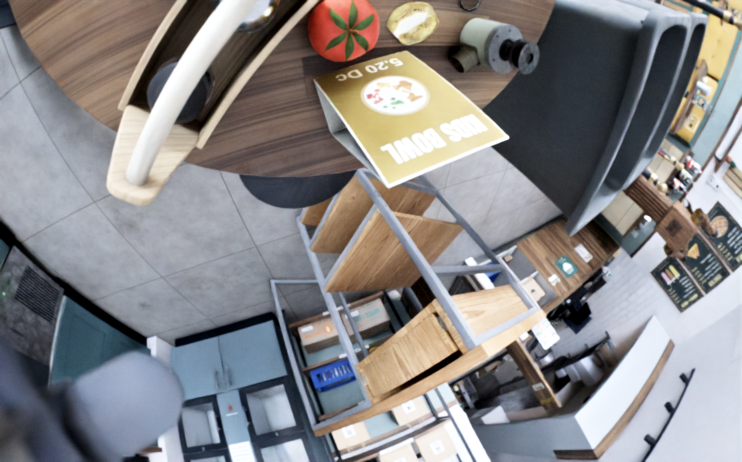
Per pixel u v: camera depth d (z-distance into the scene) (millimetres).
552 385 3506
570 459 1573
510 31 190
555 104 374
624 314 2554
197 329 1749
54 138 556
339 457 1479
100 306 1190
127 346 1296
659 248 1937
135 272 1150
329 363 1706
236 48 170
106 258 1006
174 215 1039
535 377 1798
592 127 318
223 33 78
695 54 203
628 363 1777
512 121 520
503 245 2811
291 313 2056
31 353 553
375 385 738
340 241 1200
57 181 655
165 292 1347
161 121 91
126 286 1185
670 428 755
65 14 82
